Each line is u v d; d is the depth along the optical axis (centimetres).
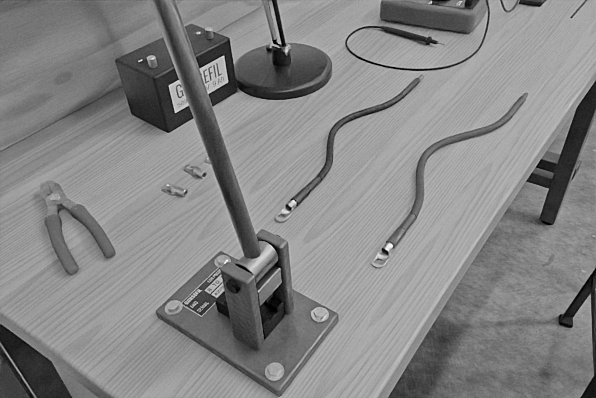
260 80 90.1
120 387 52.3
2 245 67.3
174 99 81.2
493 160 74.2
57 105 86.1
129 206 71.3
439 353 153.2
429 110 84.0
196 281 59.6
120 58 81.5
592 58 91.9
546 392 144.3
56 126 86.1
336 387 50.9
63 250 64.1
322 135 80.8
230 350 53.0
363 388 50.7
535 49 95.5
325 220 67.3
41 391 99.5
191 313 56.5
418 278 59.8
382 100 87.0
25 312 59.6
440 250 62.7
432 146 75.6
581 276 170.9
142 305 59.2
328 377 51.7
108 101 91.0
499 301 165.2
